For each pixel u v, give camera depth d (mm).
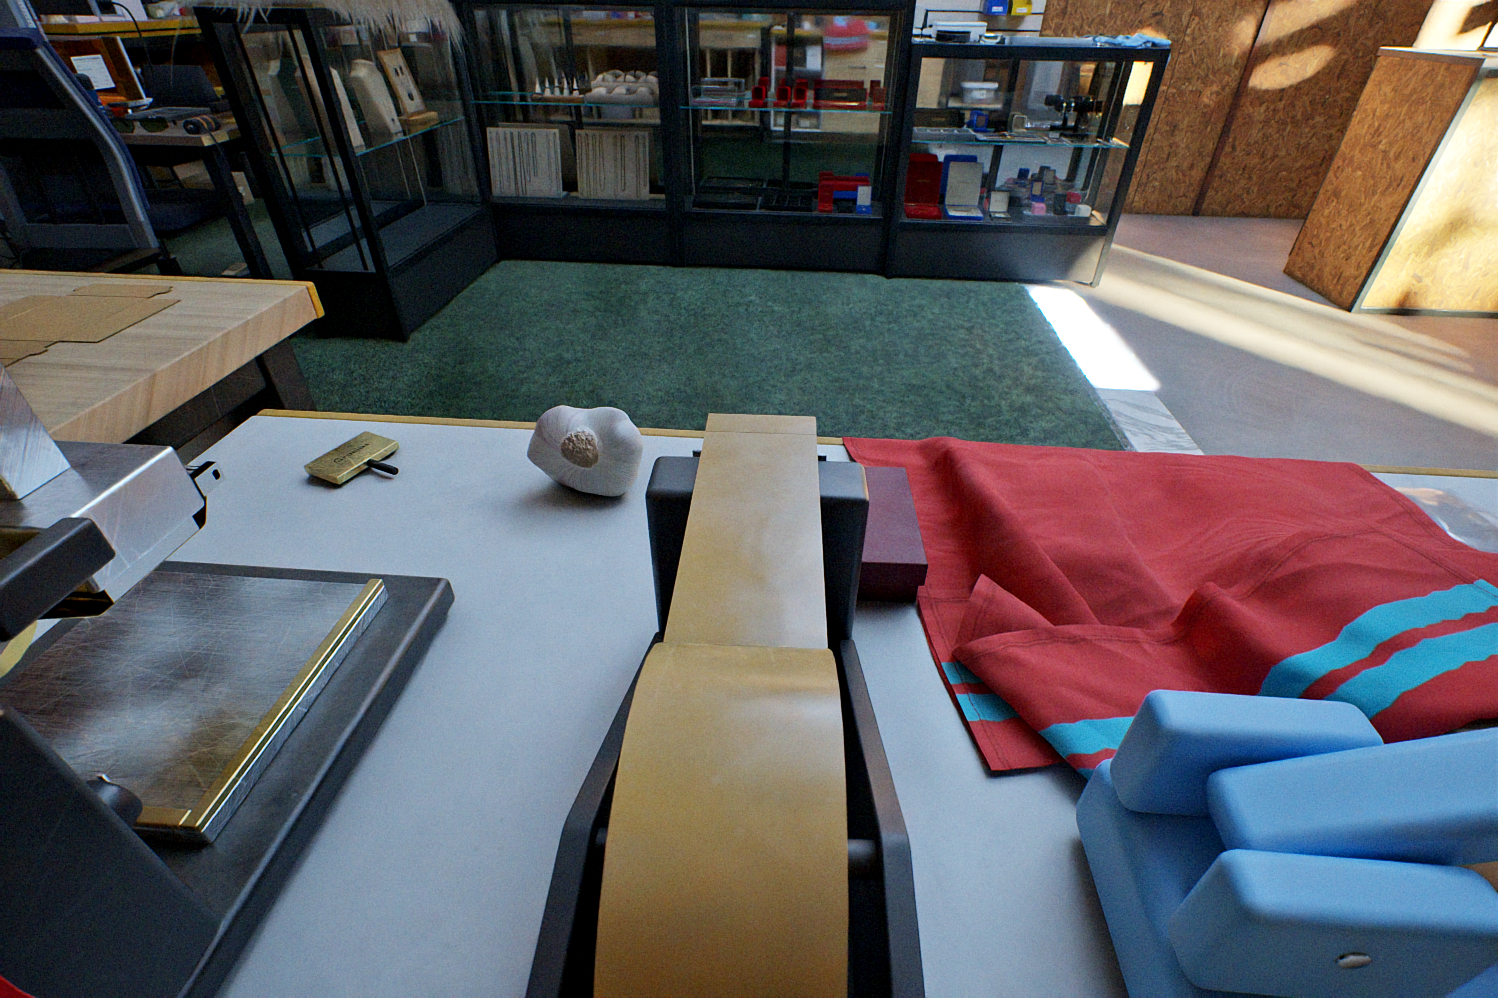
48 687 286
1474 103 2614
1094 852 248
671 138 3113
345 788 284
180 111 2527
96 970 180
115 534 230
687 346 2679
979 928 245
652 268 3416
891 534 375
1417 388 2496
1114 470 480
